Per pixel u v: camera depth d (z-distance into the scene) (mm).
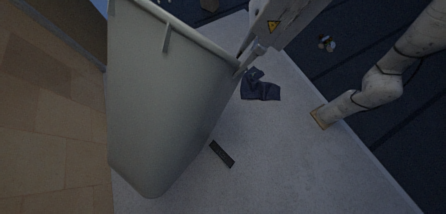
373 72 435
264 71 843
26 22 547
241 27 1014
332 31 2102
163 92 186
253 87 762
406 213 538
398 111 1545
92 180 542
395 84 386
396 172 1300
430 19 269
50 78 547
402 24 2113
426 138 1416
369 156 629
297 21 142
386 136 1434
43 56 557
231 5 2459
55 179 433
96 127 663
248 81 787
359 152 635
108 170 629
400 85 385
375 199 560
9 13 501
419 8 2252
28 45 519
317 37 2061
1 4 488
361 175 596
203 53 166
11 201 334
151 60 176
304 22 142
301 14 136
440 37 269
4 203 323
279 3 129
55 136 481
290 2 127
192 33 147
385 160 1345
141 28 166
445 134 1426
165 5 2527
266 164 627
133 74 196
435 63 1795
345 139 661
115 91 223
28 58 500
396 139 1422
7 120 384
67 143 509
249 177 608
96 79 802
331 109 597
